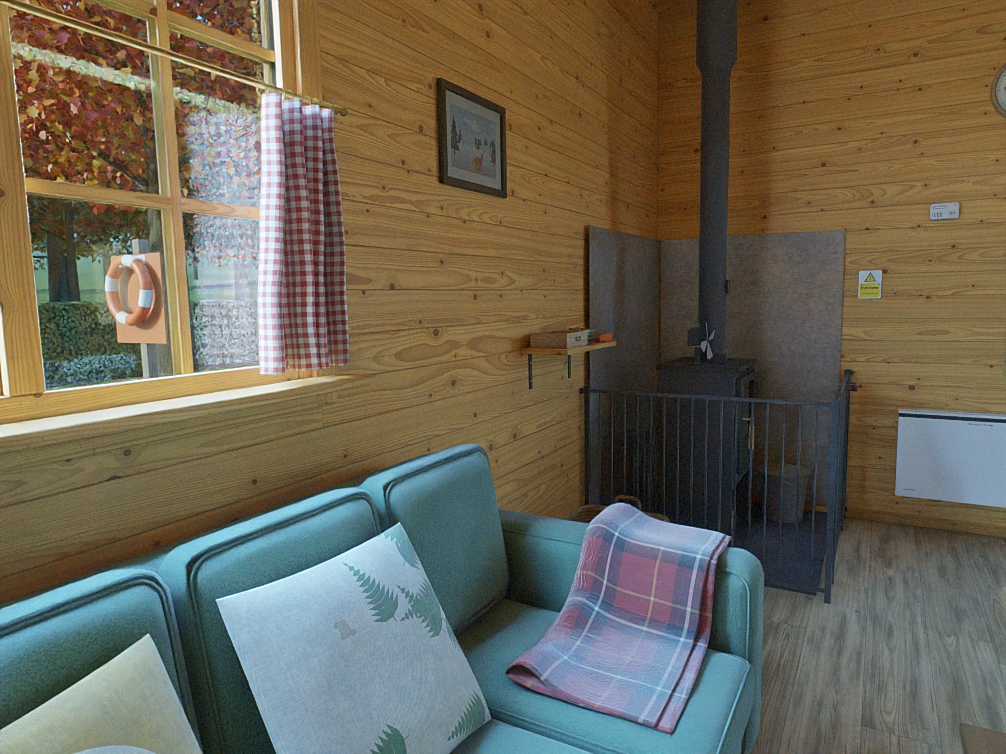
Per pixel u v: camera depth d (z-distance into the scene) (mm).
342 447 1641
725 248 3069
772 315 3531
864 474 3418
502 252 2289
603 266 3041
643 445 2979
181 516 1267
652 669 1301
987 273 3072
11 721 727
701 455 3026
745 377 3012
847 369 3369
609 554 1518
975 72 3014
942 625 2335
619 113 3220
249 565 1017
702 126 3039
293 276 1389
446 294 2005
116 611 852
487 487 1602
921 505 3306
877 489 3397
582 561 1540
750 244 3547
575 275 2838
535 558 1656
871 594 2583
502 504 2359
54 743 682
